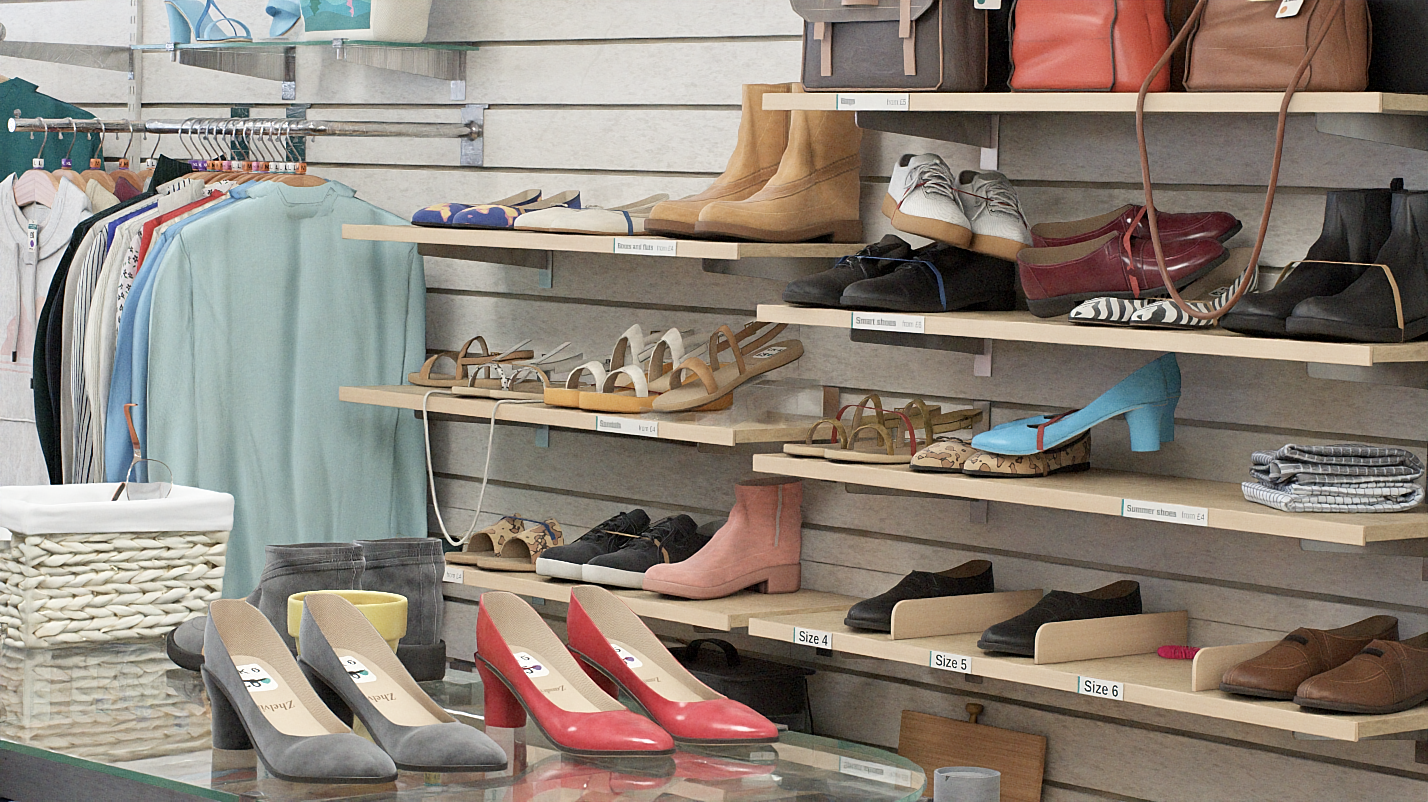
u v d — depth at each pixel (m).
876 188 4.891
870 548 4.918
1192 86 4.144
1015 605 4.622
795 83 4.820
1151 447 4.311
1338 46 3.992
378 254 5.549
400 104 5.773
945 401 4.814
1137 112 4.092
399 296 5.579
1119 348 4.548
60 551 3.332
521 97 5.504
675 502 5.241
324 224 5.478
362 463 5.554
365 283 5.536
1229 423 4.424
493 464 5.584
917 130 4.624
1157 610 4.509
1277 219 4.341
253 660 2.831
